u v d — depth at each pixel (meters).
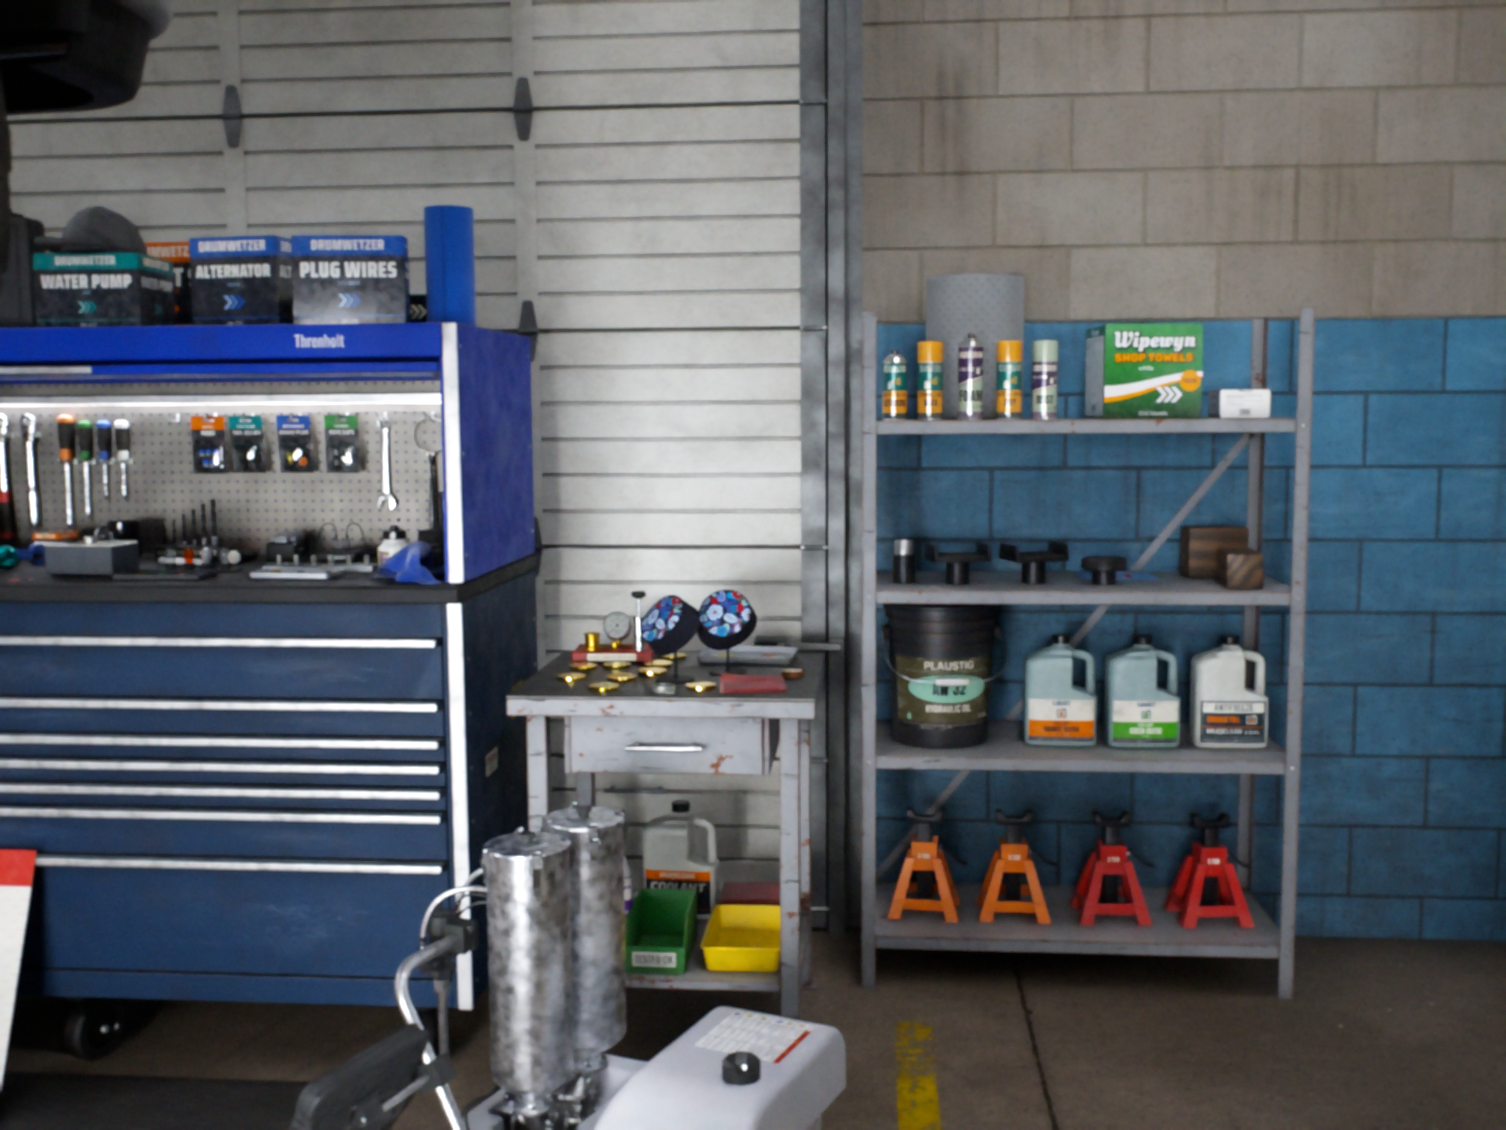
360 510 3.863
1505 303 3.965
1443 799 4.118
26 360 3.208
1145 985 3.847
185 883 3.285
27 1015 3.703
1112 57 3.987
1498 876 4.131
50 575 3.389
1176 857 4.200
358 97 4.119
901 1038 3.533
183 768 3.226
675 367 4.127
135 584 3.200
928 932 3.853
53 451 3.896
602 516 4.184
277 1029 3.609
